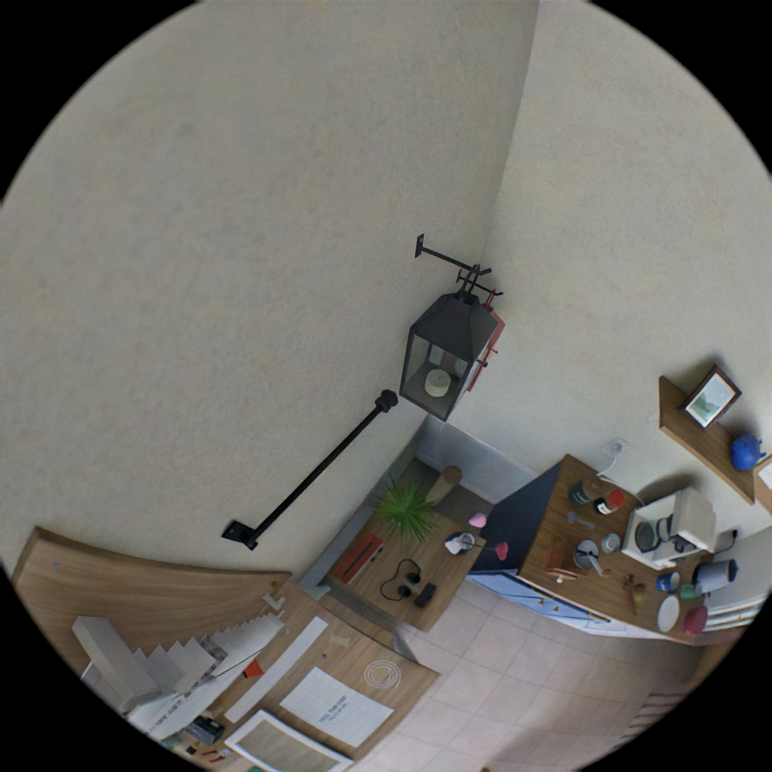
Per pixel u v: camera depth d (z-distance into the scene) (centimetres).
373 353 49.4
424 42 15.9
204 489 27.0
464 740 83.6
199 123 9.8
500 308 86.5
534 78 35.2
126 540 18.1
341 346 38.9
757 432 44.1
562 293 70.5
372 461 93.1
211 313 18.9
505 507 153.0
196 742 30.0
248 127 12.4
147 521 20.3
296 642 67.3
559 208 55.6
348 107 17.0
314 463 51.4
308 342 31.9
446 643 128.6
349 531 133.3
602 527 90.1
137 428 16.7
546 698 98.1
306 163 18.0
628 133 32.8
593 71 26.4
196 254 15.2
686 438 51.0
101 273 10.1
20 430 7.5
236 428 27.9
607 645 115.6
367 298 38.1
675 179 32.4
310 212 21.7
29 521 7.9
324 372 38.5
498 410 119.0
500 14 17.1
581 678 103.2
